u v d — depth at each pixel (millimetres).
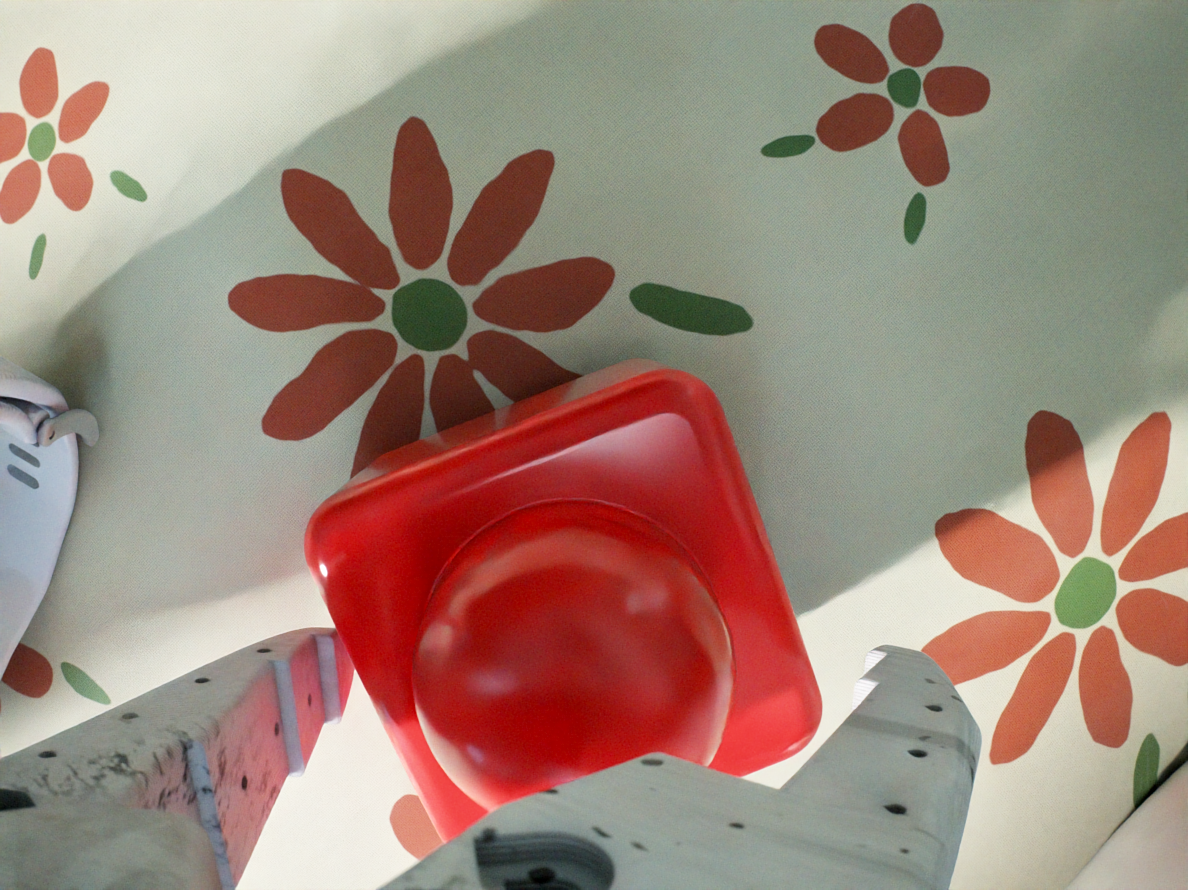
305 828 135
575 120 122
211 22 117
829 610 134
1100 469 133
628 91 122
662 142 123
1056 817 142
